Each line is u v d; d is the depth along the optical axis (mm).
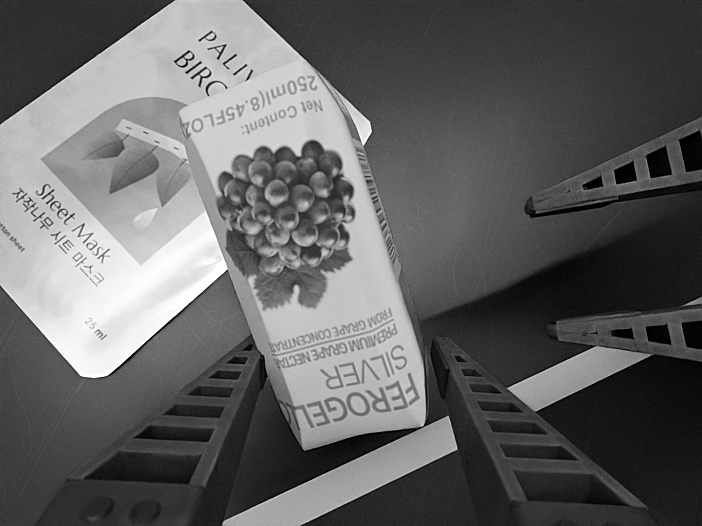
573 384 200
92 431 179
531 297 207
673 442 199
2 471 173
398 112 221
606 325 118
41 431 177
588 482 88
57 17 215
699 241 221
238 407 102
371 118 219
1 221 190
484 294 205
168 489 77
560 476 88
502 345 201
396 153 216
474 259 209
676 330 114
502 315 204
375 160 215
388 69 226
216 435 92
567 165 223
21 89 206
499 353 200
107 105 205
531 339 203
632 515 77
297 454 184
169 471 88
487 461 92
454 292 204
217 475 86
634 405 201
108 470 84
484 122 224
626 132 230
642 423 199
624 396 201
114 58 211
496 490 86
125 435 90
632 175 121
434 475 187
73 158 198
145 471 88
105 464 83
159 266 192
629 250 217
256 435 184
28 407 179
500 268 209
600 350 205
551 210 124
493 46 234
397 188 213
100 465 82
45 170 196
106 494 75
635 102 235
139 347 187
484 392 120
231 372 118
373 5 233
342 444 186
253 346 133
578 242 215
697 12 251
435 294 203
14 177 194
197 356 188
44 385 181
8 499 171
